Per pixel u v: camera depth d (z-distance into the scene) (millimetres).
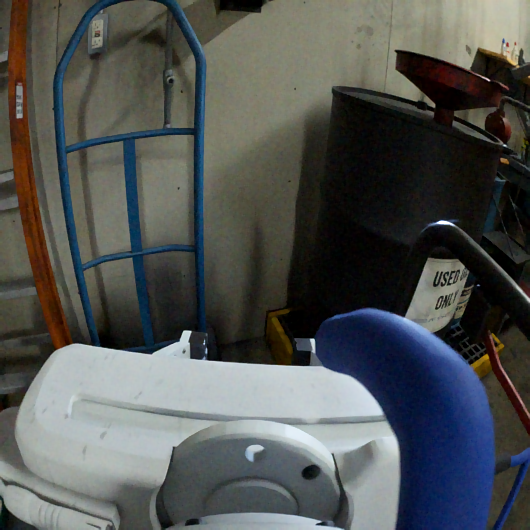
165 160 1056
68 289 1111
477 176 727
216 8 870
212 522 64
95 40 739
